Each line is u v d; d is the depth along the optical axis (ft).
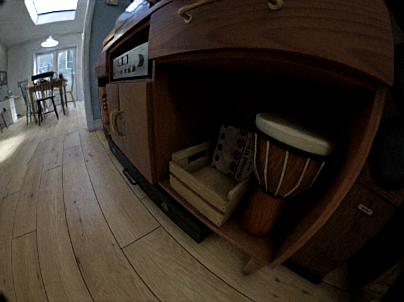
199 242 1.491
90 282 0.795
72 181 2.115
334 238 0.710
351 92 0.443
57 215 1.385
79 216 1.520
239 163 1.631
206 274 1.143
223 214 1.104
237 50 0.584
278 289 0.874
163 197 1.707
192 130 1.801
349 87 0.381
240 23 0.471
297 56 0.420
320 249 0.816
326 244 0.770
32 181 1.755
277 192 0.851
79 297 0.582
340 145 0.584
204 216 1.279
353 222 0.576
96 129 4.512
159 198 1.827
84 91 3.687
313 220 0.557
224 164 1.782
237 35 0.508
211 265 1.244
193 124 1.773
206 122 1.947
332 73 0.340
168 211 1.750
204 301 0.861
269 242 0.993
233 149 1.673
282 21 0.349
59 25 5.918
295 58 0.430
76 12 5.316
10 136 3.514
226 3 0.460
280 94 1.587
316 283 0.750
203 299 0.881
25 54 5.472
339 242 0.661
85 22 2.558
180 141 1.718
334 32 0.227
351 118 0.471
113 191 2.120
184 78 1.398
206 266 1.232
